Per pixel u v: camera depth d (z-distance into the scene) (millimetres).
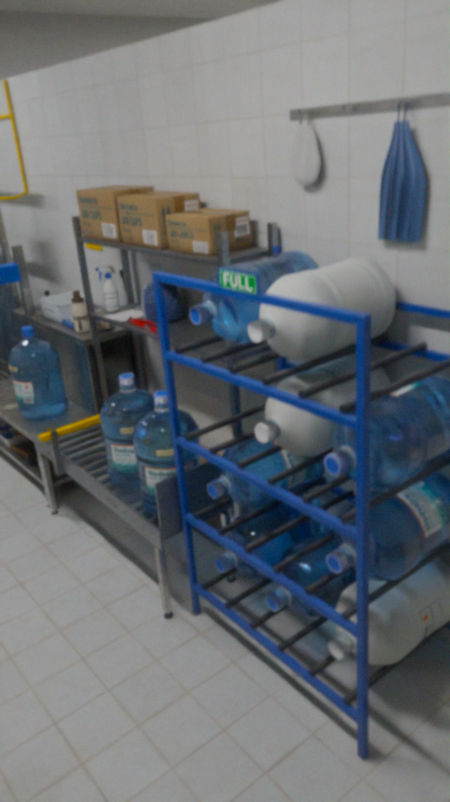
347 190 2185
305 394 1765
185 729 2198
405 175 1950
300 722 2189
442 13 1764
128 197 2787
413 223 1972
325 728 2160
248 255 2456
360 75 2017
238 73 2423
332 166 2205
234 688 2339
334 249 2306
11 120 4039
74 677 2447
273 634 2570
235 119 2509
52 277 4333
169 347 2260
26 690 2409
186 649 2531
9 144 4229
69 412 3649
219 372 2028
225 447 2251
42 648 2599
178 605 2768
